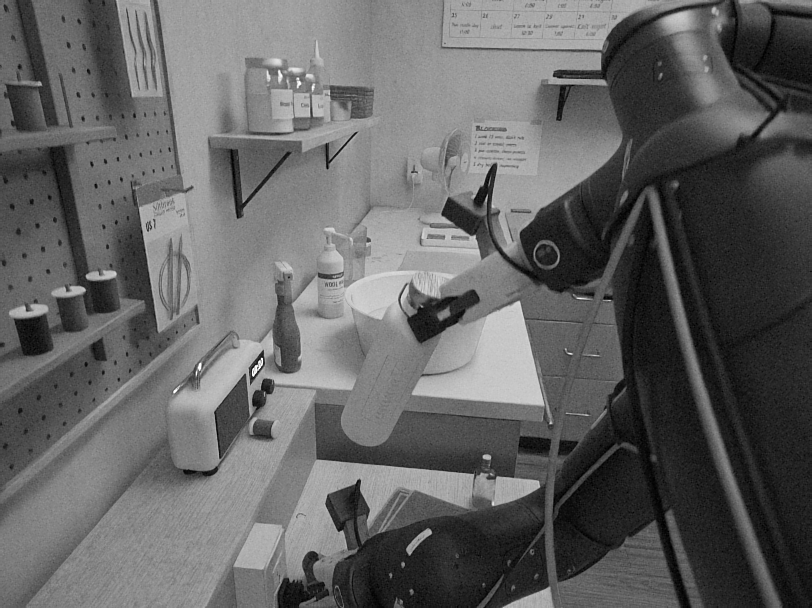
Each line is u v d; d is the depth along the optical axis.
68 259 0.623
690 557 0.213
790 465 0.176
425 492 0.993
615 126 2.463
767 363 0.187
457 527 0.493
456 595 0.456
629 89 0.430
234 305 1.128
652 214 0.222
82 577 0.625
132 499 0.739
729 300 0.197
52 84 0.564
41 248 0.589
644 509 0.450
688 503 0.208
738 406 0.191
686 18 0.426
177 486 0.764
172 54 0.839
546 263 0.438
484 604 0.461
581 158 2.527
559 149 2.522
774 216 0.198
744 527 0.172
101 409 0.690
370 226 2.287
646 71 0.418
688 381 0.208
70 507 0.681
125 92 0.706
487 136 2.532
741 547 0.185
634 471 0.434
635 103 0.422
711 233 0.209
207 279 0.999
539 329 2.087
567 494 0.486
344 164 2.067
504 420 1.044
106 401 0.704
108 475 0.750
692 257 0.212
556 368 2.140
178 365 0.916
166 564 0.643
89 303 0.651
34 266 0.575
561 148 2.520
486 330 1.332
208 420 0.741
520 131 2.510
